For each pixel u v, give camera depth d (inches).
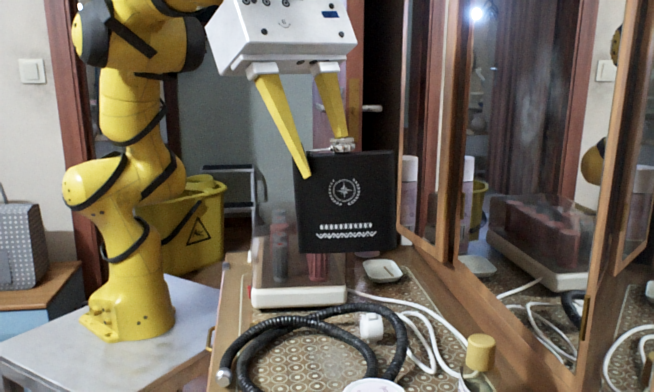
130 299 45.97
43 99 76.77
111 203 42.76
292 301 34.82
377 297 36.42
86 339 46.64
